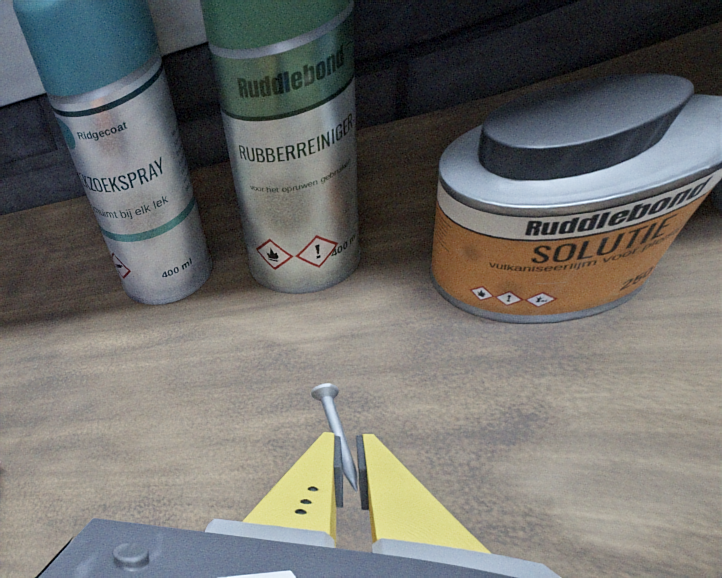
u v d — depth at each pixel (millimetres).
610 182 241
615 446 241
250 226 337
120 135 303
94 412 341
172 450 305
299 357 318
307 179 295
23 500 316
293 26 245
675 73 373
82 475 314
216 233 418
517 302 280
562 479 237
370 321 318
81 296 423
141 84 291
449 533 114
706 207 305
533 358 274
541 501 234
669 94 240
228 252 399
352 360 305
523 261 263
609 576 217
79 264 452
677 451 237
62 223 504
